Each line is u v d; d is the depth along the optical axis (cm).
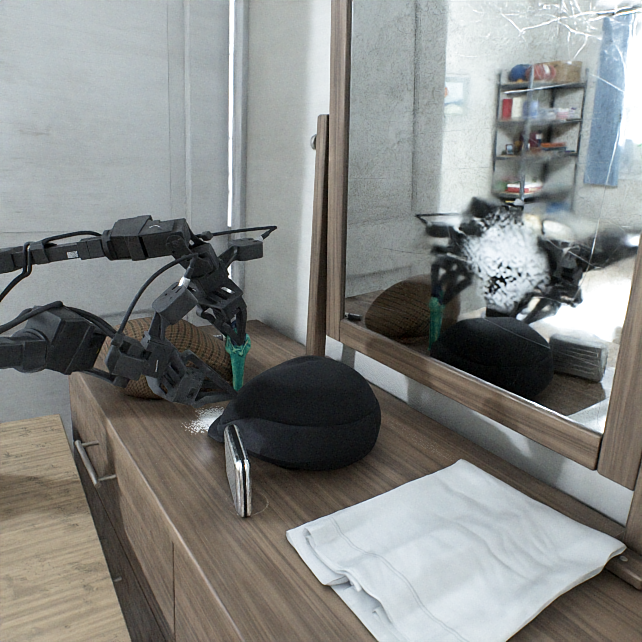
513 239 73.6
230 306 83.9
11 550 82.4
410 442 87.9
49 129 127.3
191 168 149.3
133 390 96.2
